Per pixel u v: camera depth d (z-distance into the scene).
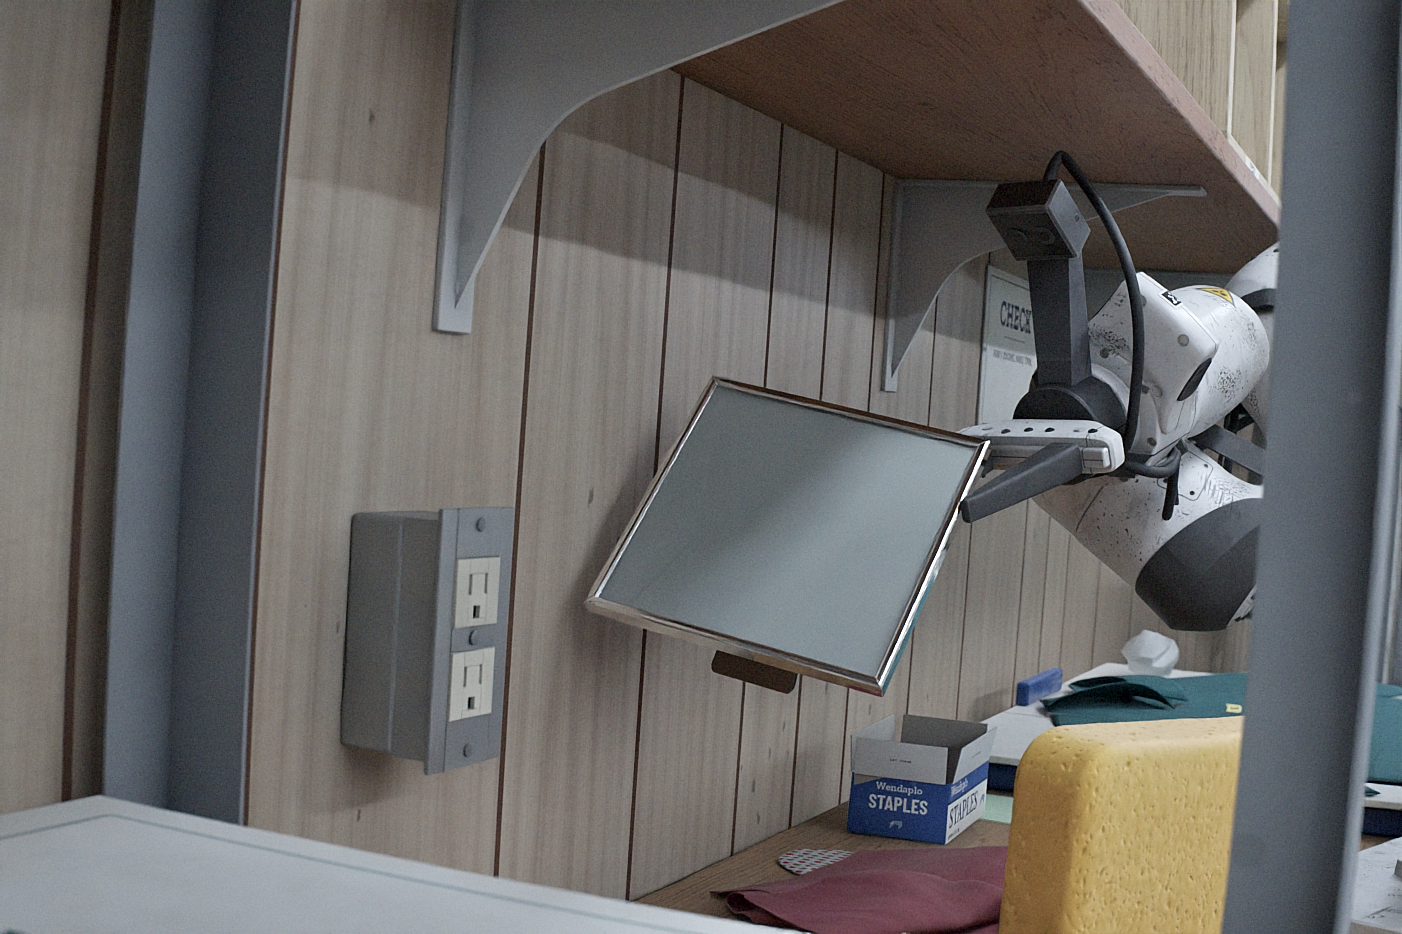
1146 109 1.012
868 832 1.209
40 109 0.578
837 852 1.144
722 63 0.976
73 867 0.496
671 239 1.028
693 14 0.771
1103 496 1.131
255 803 0.713
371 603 0.757
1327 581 0.482
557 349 0.915
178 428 0.631
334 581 0.754
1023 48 0.881
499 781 0.895
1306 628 0.484
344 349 0.749
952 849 1.081
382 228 0.767
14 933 0.429
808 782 1.297
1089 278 1.946
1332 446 0.482
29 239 0.579
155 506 0.623
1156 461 1.056
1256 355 1.118
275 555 0.716
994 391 1.662
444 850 0.849
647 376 1.011
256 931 0.453
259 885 0.497
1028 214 0.991
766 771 1.220
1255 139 1.472
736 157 1.100
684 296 1.047
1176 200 1.368
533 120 0.801
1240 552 1.096
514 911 0.493
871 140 1.201
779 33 0.890
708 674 1.119
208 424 0.630
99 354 0.615
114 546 0.605
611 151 0.952
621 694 1.010
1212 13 1.251
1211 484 1.120
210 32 0.628
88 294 0.610
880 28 0.862
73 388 0.605
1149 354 1.014
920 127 1.136
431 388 0.812
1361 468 0.479
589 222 0.936
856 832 1.212
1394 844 1.178
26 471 0.587
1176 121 1.040
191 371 0.633
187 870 0.506
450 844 0.853
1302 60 0.485
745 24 0.761
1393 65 0.475
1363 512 0.478
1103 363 1.038
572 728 0.959
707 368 1.084
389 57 0.760
